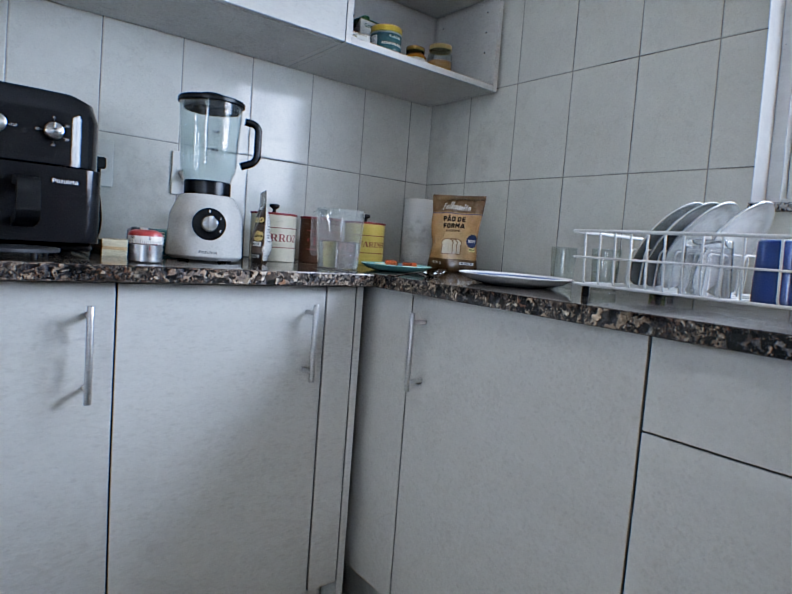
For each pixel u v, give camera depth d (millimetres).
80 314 959
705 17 1319
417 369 1225
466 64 1887
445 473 1149
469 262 1685
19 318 905
